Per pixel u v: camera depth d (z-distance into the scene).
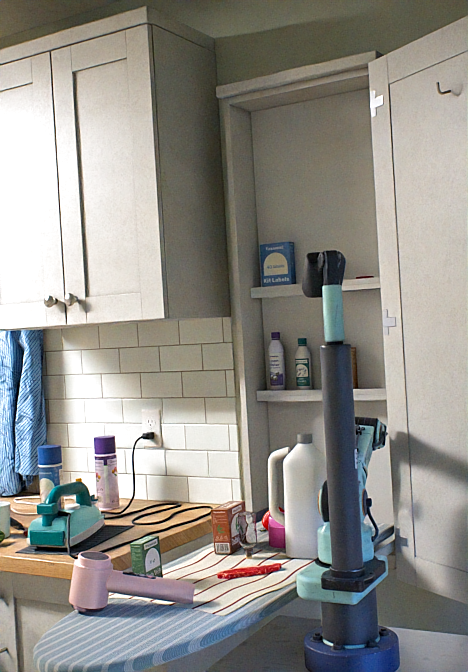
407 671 1.514
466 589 1.884
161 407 2.619
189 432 2.571
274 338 2.366
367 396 2.210
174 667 2.175
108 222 2.298
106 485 2.538
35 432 2.782
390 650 1.507
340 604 1.520
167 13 2.563
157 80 2.225
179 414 2.586
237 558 1.939
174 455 2.602
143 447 2.660
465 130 1.815
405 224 1.995
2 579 2.136
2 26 2.806
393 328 2.048
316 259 1.471
